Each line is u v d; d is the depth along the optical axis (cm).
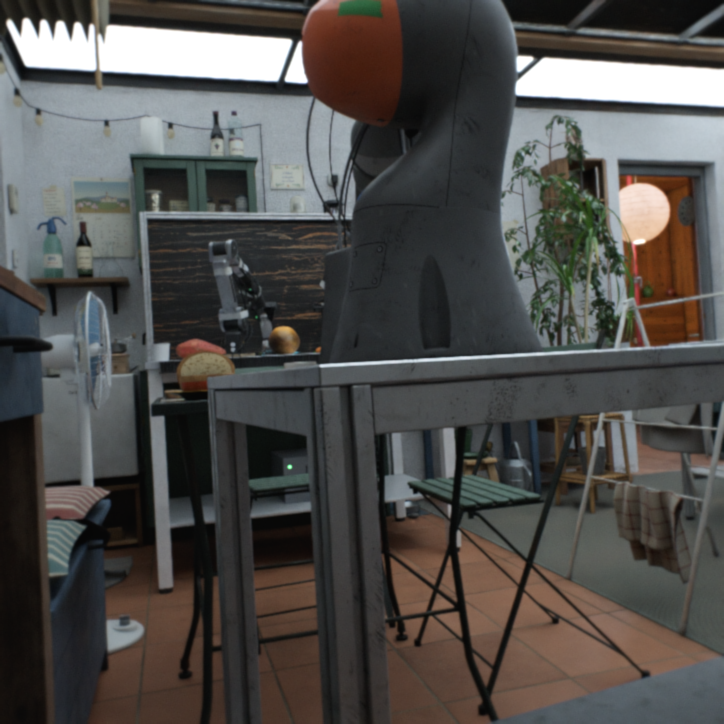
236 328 263.3
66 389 317.0
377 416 50.7
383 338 69.0
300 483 195.6
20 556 85.5
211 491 334.4
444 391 52.9
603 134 455.8
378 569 50.0
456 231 70.5
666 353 61.4
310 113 124.5
